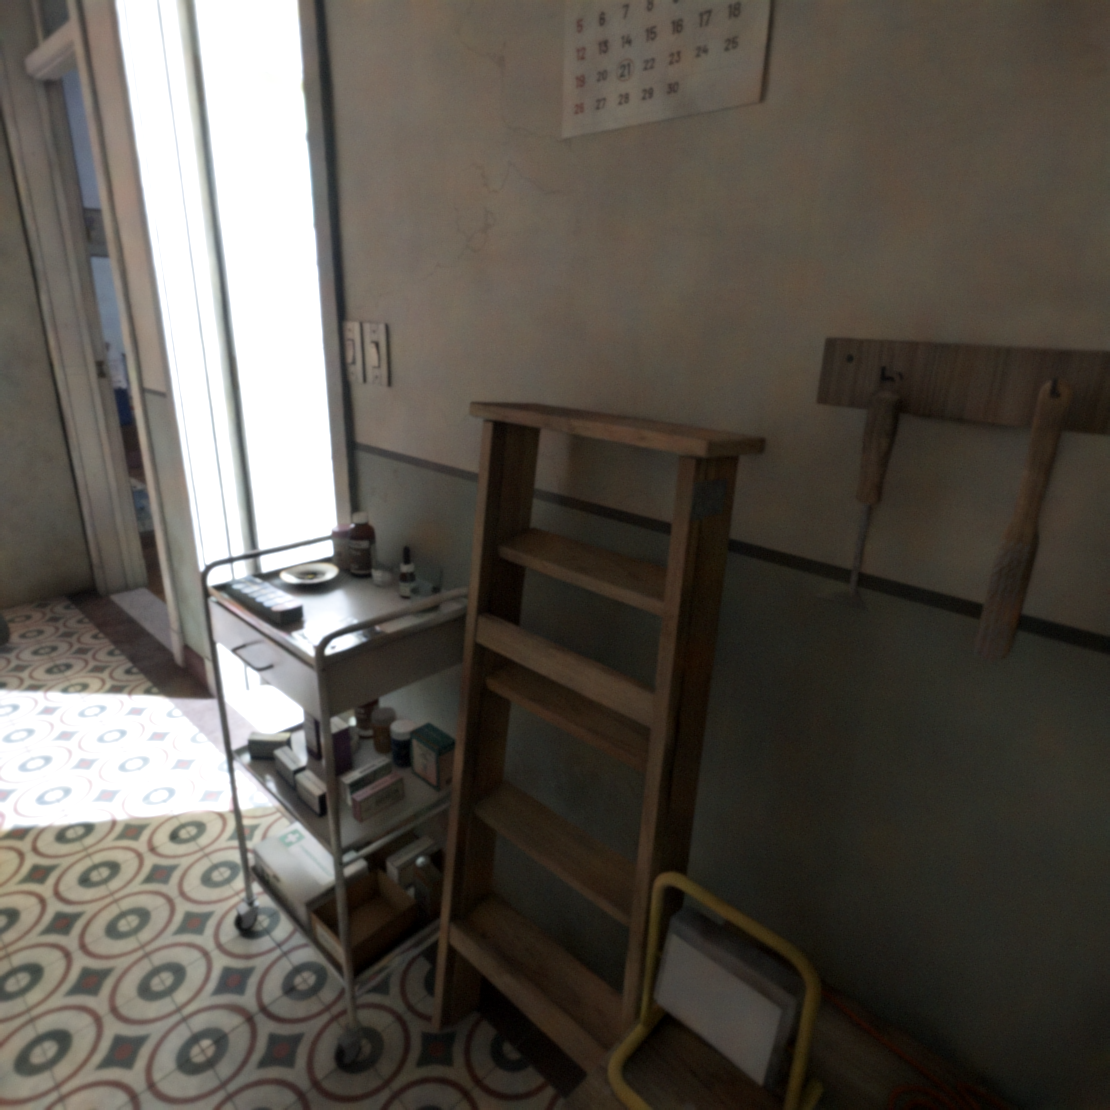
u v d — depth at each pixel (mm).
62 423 3107
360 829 1214
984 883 782
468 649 1090
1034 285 634
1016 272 641
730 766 989
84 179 5161
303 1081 1236
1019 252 636
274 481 2299
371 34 1166
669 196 861
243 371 2145
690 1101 786
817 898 938
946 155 658
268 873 1433
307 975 1430
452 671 1417
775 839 964
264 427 2232
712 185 821
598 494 1046
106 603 3139
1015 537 648
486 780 1198
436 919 1389
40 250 2748
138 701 2384
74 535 3187
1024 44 602
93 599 3176
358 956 1261
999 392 655
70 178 2755
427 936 1526
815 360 783
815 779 900
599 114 899
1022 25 600
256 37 1948
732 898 1040
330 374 1453
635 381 956
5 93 2567
